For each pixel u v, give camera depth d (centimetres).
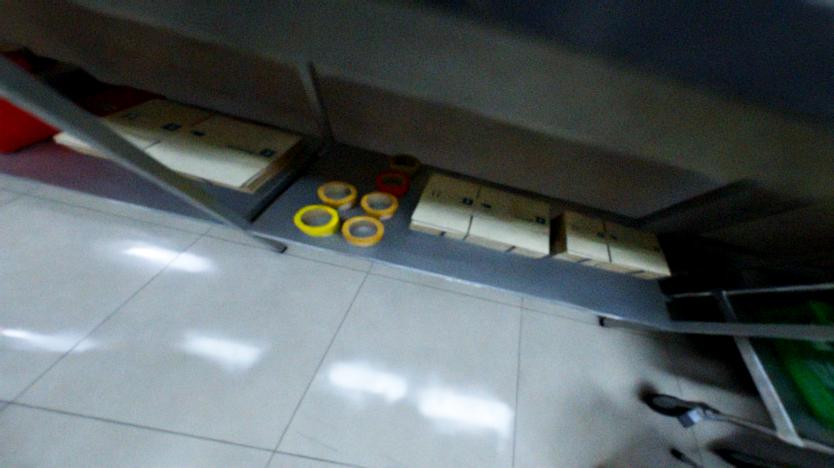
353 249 54.3
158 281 61.6
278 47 11.6
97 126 25.0
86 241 64.0
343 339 61.6
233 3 10.2
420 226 58.3
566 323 75.8
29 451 42.3
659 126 11.4
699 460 60.5
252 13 10.4
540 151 70.0
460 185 66.3
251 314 61.1
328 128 68.1
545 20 6.8
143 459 44.1
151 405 48.4
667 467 58.4
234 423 49.1
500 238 57.8
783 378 50.0
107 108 64.4
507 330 70.9
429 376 60.3
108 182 52.8
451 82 11.5
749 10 5.8
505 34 9.2
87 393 47.7
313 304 65.2
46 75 61.8
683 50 6.8
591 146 64.6
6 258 58.4
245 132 63.7
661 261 62.6
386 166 72.7
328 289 68.3
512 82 10.9
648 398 65.8
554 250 64.7
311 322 62.5
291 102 72.1
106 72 76.4
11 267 57.5
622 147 12.9
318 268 71.3
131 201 51.3
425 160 84.7
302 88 66.4
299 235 53.9
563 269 62.1
